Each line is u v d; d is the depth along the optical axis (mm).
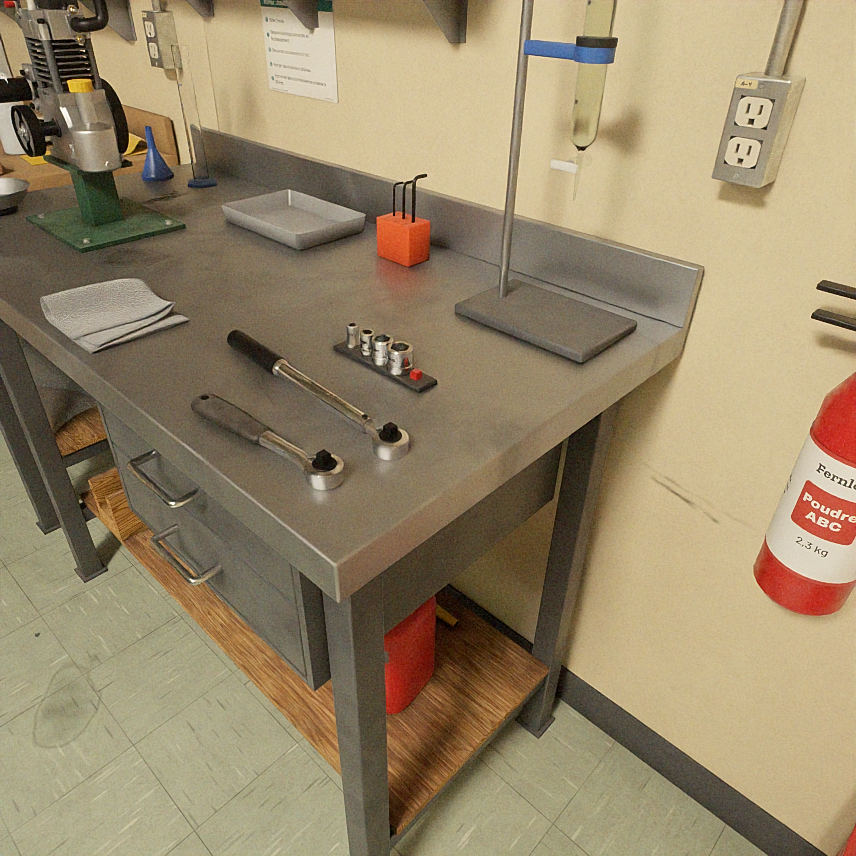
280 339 813
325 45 1126
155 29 1384
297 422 666
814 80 680
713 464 940
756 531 936
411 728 1125
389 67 1054
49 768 1279
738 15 702
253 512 578
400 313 881
